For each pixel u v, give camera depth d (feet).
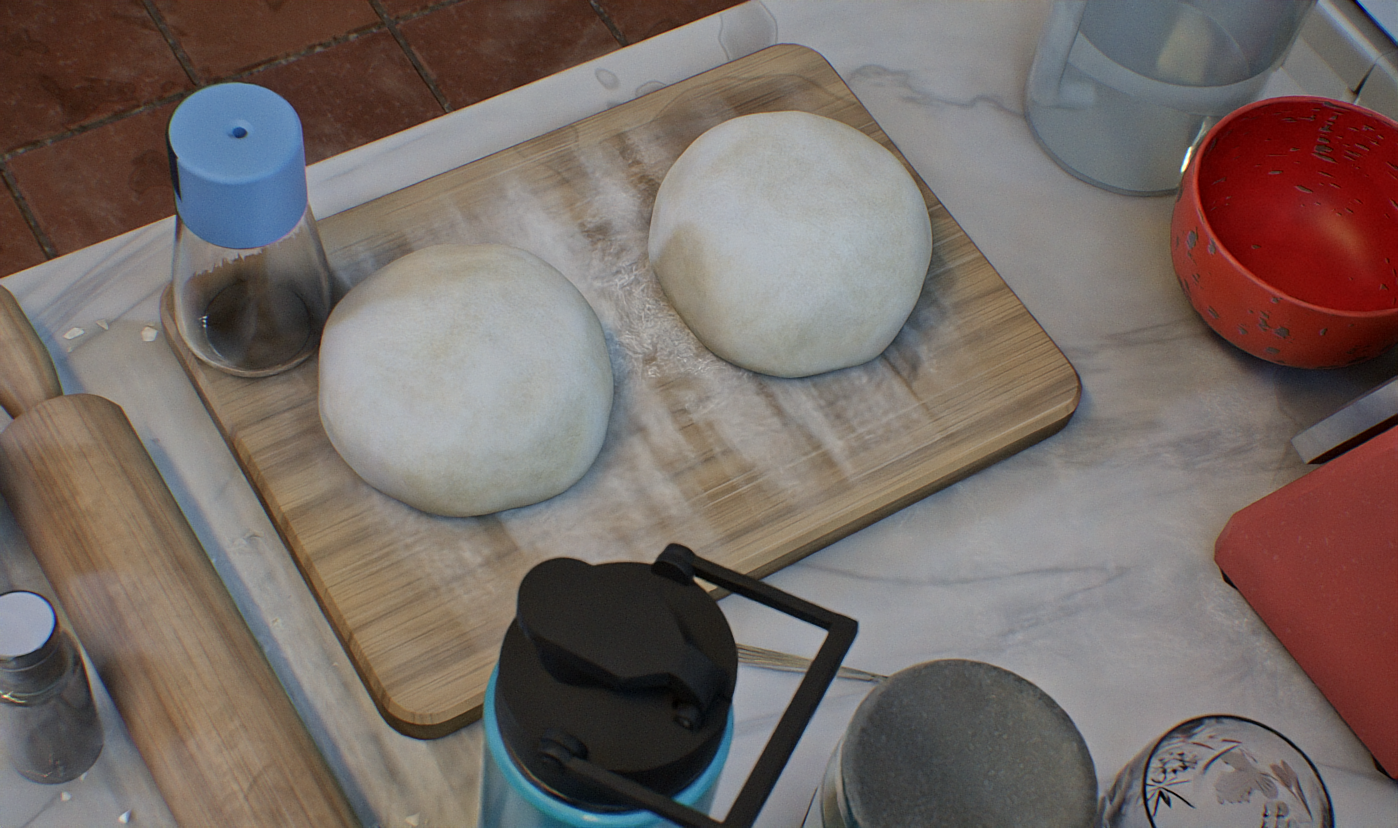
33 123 6.565
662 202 2.997
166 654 2.538
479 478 2.718
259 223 2.630
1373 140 3.141
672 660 1.862
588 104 3.319
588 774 1.833
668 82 3.363
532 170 3.151
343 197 3.166
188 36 6.825
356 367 2.721
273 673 2.600
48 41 6.748
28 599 2.399
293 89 6.756
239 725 2.497
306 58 6.832
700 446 2.918
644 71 3.370
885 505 2.914
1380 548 2.608
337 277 3.005
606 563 1.992
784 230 2.870
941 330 3.073
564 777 1.897
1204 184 3.174
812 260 2.866
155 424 2.917
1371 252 3.200
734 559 2.826
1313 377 3.182
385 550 2.775
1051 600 2.922
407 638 2.710
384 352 2.711
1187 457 3.078
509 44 6.964
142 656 2.543
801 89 3.298
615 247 3.089
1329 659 2.792
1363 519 2.613
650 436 2.918
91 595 2.593
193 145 2.574
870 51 3.447
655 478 2.878
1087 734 2.816
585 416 2.777
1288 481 3.074
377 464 2.730
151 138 6.585
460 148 3.242
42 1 6.835
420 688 2.674
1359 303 3.171
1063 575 2.946
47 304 3.004
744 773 2.731
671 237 2.949
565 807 1.946
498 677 1.921
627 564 1.990
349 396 2.724
